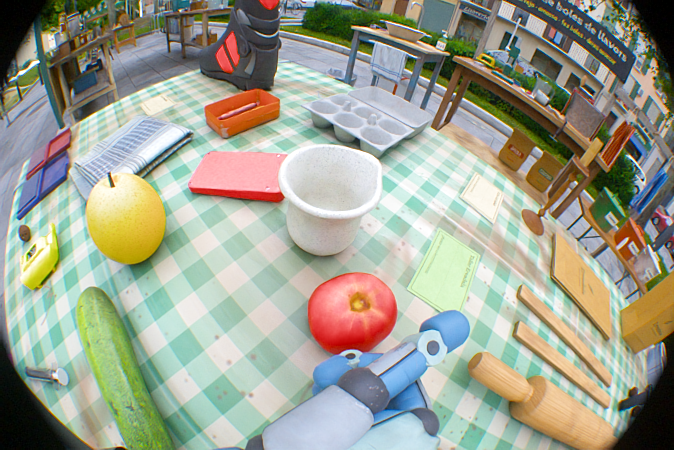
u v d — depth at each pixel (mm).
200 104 383
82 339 87
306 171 211
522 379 131
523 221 325
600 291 243
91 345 87
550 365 167
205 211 234
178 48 3258
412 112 446
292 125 369
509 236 294
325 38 3900
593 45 633
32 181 169
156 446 68
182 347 145
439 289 223
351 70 1616
